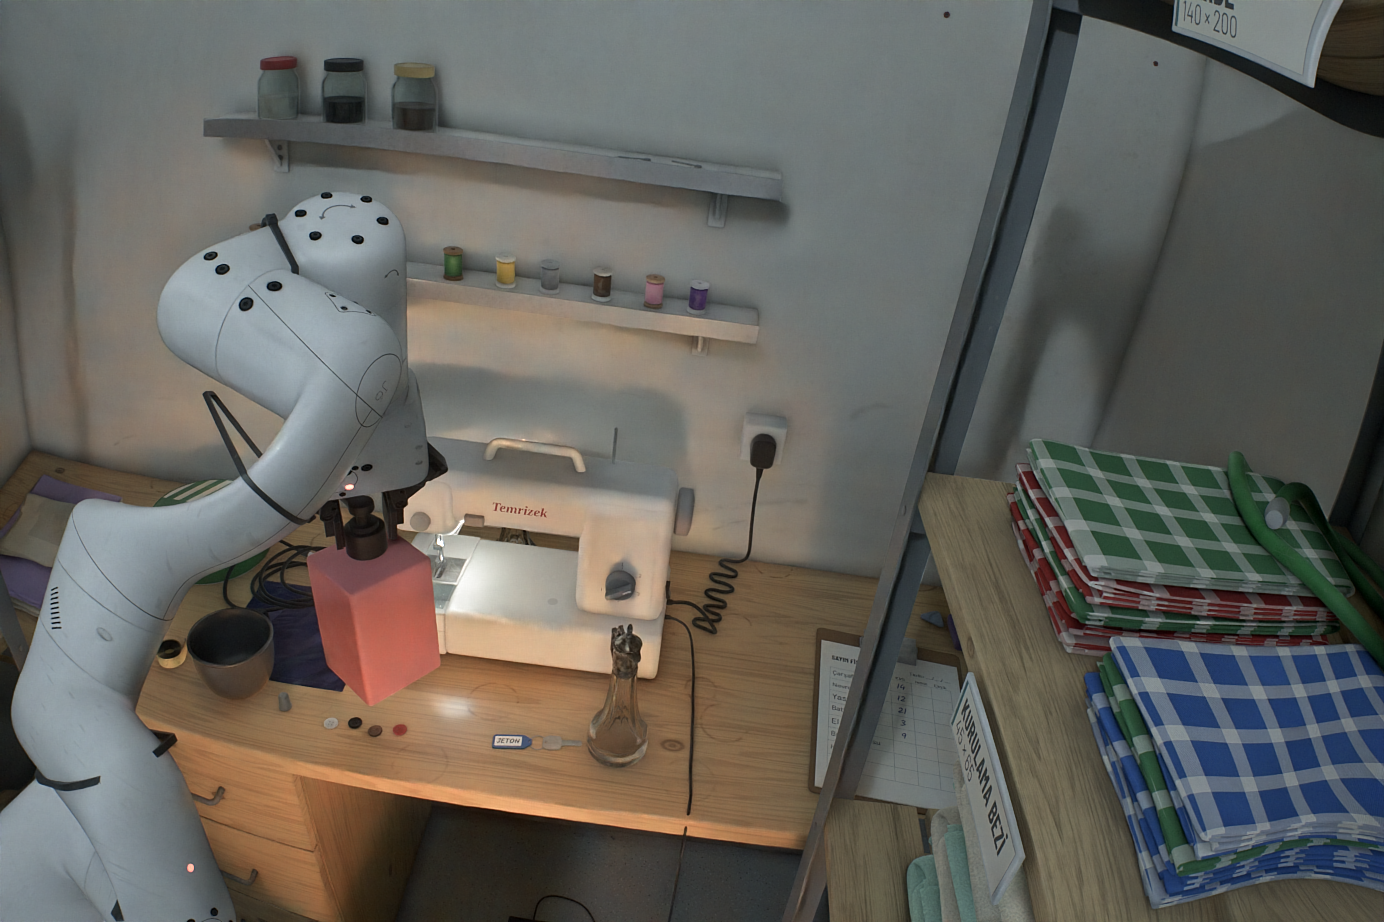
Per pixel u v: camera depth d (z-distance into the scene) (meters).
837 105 1.158
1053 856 0.399
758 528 1.491
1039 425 1.368
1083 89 1.126
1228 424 1.007
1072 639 0.532
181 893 0.396
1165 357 1.181
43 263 1.312
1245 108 0.980
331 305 0.460
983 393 1.346
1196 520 0.563
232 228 1.282
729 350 1.334
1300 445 0.850
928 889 0.764
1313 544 0.547
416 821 1.736
